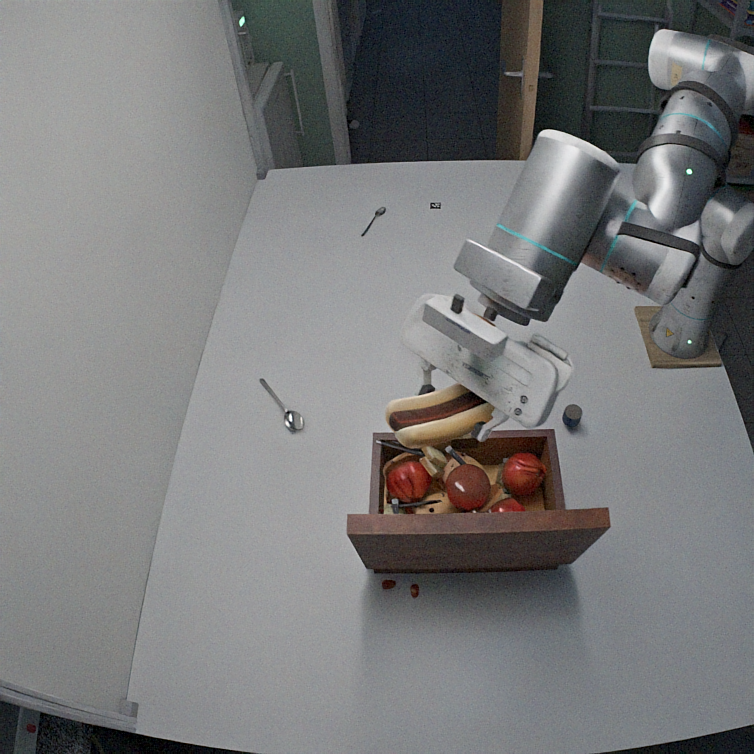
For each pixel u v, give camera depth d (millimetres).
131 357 1052
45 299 776
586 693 883
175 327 1257
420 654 955
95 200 907
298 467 1204
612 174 551
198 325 1392
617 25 2156
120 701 883
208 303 1459
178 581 1058
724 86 645
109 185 950
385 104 3673
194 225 1358
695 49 712
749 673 855
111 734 1265
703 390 1250
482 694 902
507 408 619
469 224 1654
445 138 3349
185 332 1313
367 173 1850
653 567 1012
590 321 1400
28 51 666
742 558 997
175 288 1256
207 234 1445
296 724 885
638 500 1102
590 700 874
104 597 895
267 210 1763
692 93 653
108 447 956
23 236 715
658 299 637
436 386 1310
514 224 578
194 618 1011
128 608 973
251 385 1345
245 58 2180
